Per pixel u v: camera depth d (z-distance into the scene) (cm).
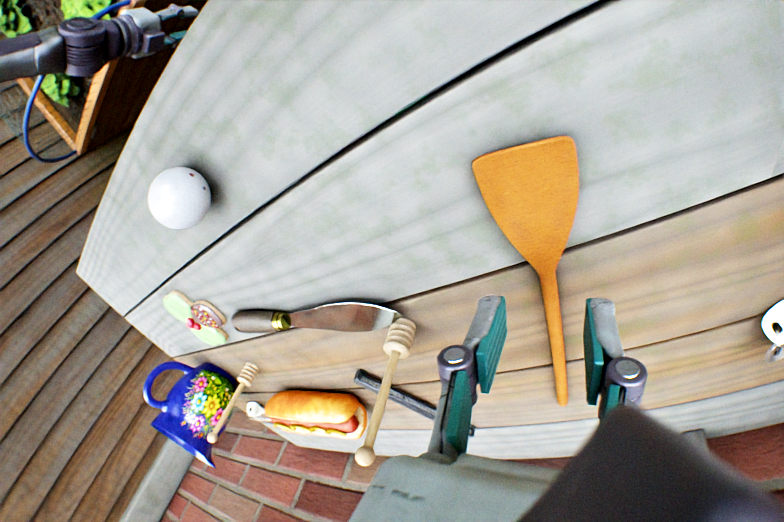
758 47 8.3
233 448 83.1
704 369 20.1
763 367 18.0
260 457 73.9
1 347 61.3
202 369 45.8
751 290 14.9
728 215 13.0
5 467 52.5
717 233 13.8
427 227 19.7
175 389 42.6
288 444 72.0
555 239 16.6
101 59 38.7
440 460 8.5
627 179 14.1
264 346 37.1
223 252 27.4
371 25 13.3
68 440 67.3
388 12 12.7
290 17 13.8
